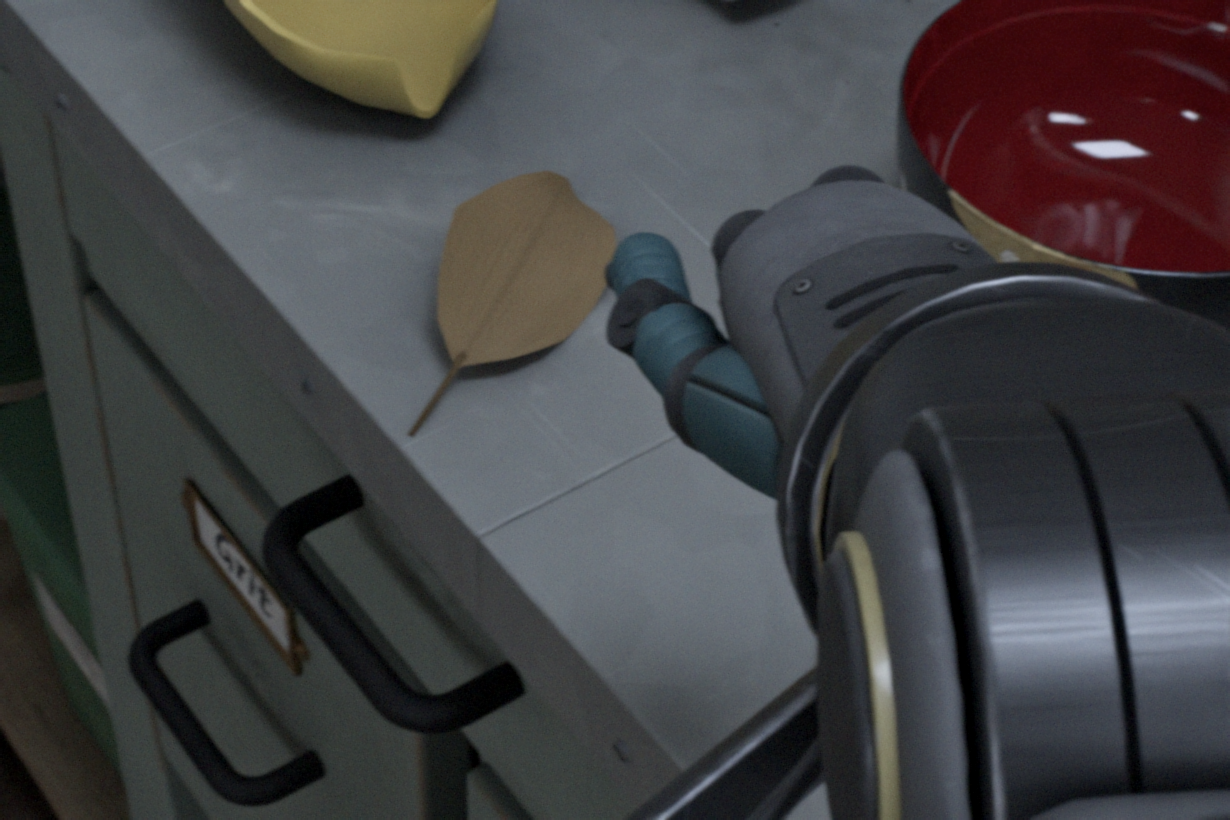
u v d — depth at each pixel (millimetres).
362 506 757
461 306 639
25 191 941
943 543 245
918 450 258
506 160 699
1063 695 226
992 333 308
